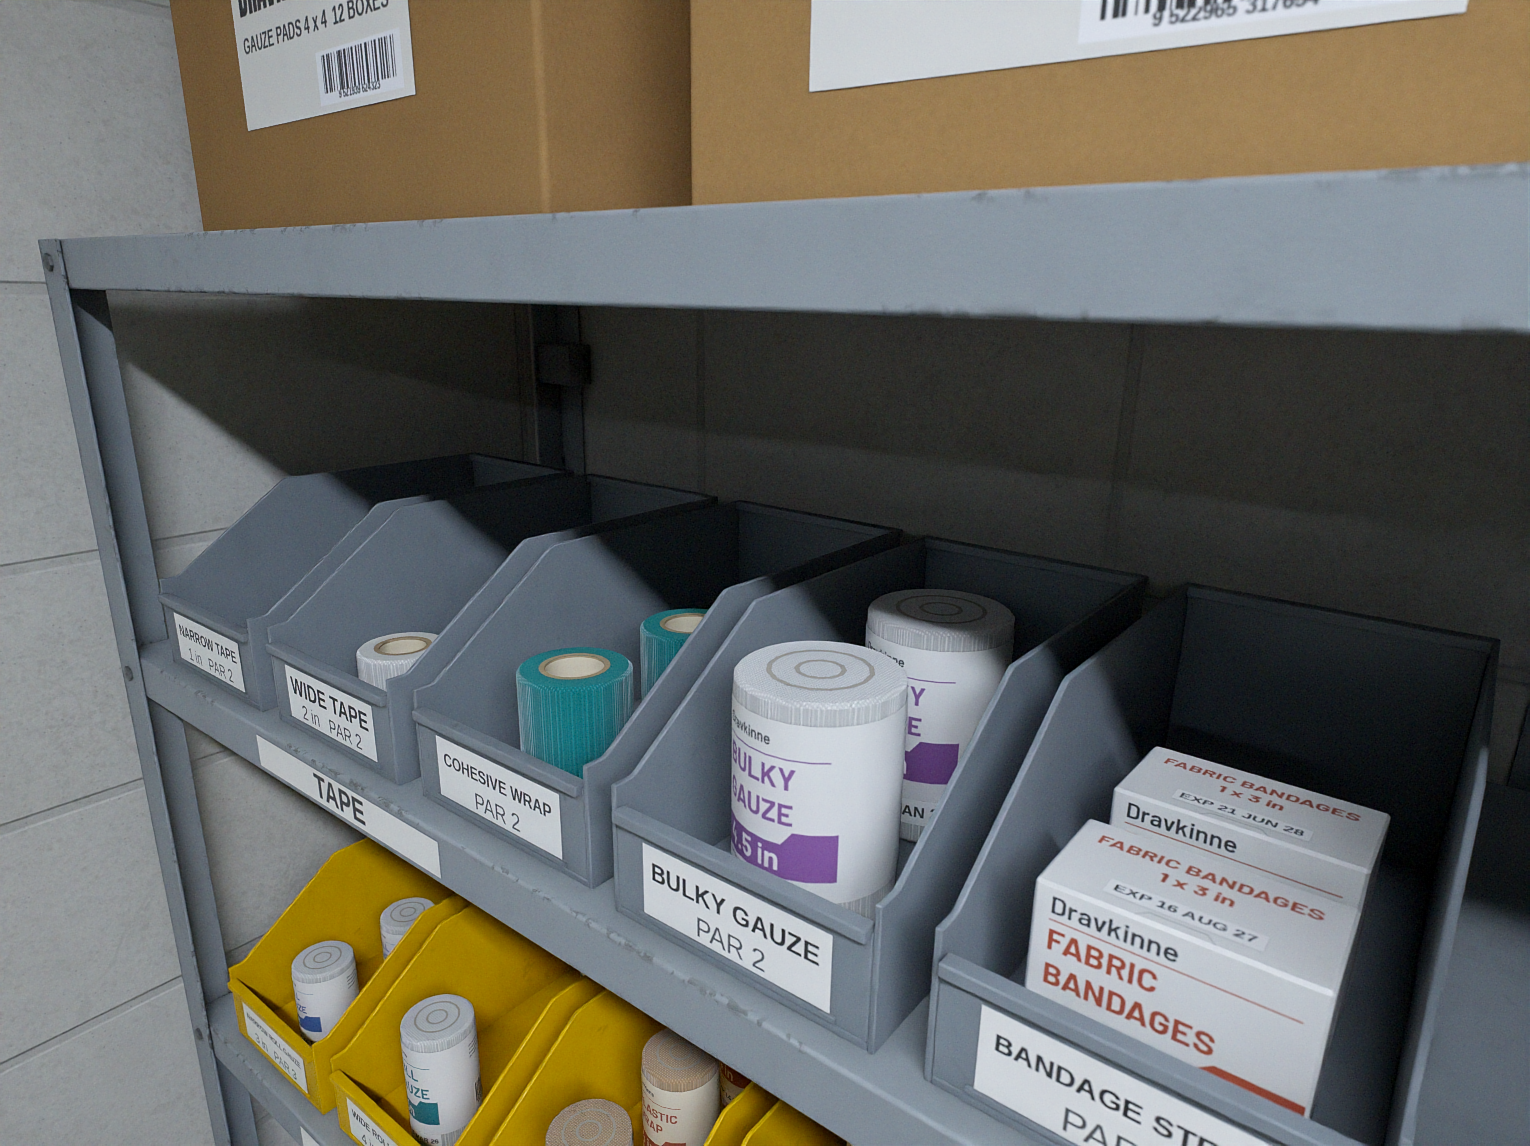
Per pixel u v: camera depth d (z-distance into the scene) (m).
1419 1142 0.325
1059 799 0.403
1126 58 0.288
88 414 0.665
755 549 0.702
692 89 0.381
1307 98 0.264
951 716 0.466
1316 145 0.266
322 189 0.551
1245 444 0.631
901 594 0.512
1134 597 0.517
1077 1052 0.303
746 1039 0.380
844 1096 0.352
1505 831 0.520
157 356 0.765
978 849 0.403
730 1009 0.382
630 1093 0.737
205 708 0.660
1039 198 0.237
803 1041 0.364
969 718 0.468
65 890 0.787
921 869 0.359
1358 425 0.590
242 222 0.628
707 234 0.303
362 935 0.891
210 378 0.799
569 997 0.694
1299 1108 0.289
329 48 0.514
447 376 0.975
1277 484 0.625
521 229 0.356
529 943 0.843
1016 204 0.241
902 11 0.324
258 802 0.903
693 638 0.477
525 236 0.355
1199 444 0.649
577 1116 0.608
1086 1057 0.301
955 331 0.739
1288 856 0.352
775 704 0.377
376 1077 0.739
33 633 0.735
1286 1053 0.288
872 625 0.482
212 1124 0.871
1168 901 0.316
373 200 0.518
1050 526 0.727
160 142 0.739
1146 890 0.323
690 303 0.314
